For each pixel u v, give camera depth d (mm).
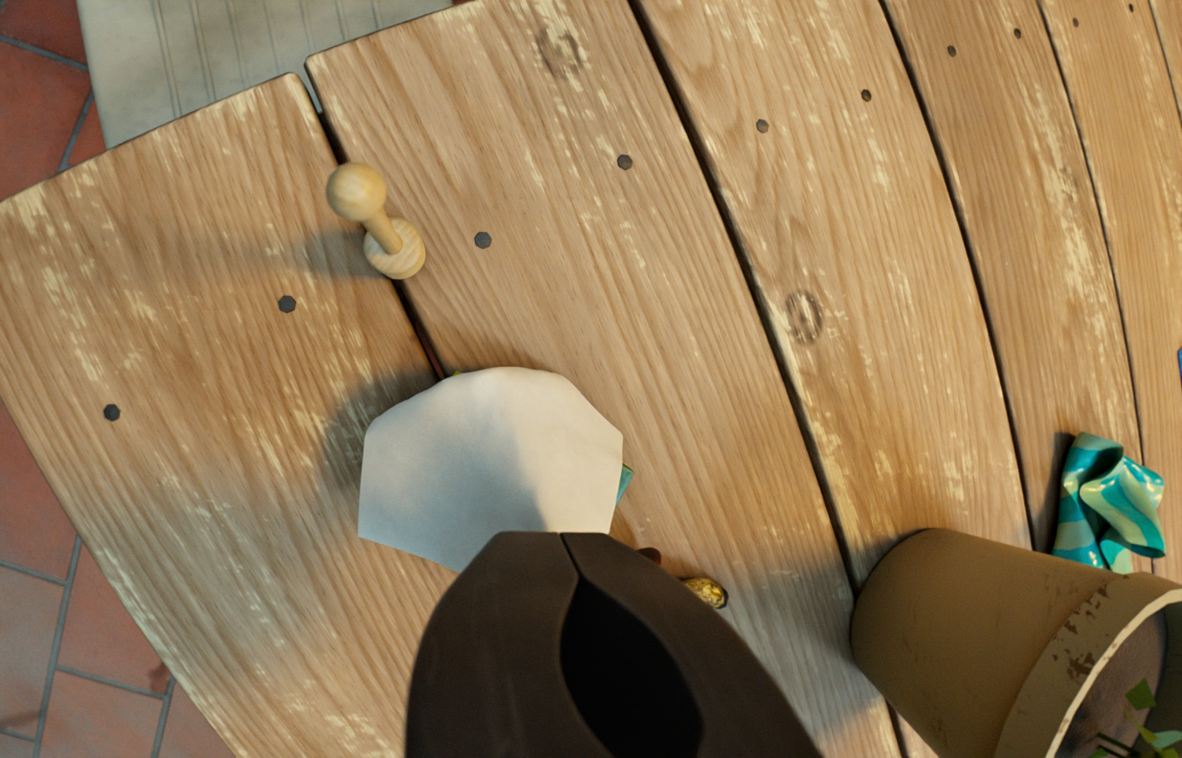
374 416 210
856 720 290
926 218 273
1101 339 324
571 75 220
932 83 269
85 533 183
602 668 112
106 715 863
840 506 271
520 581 110
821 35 249
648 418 240
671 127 233
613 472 206
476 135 212
